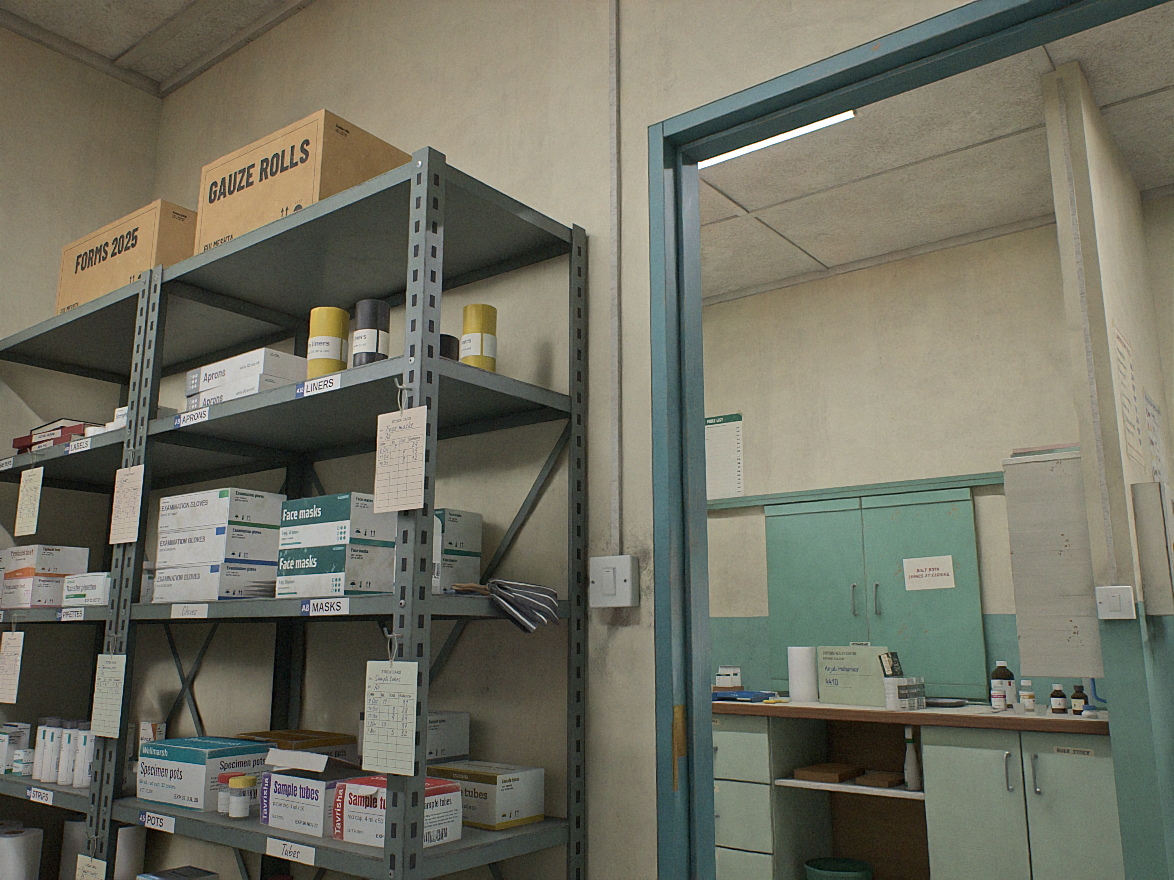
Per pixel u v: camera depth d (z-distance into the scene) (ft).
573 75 6.302
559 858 5.377
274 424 6.369
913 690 11.584
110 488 8.922
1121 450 8.720
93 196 9.244
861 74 5.103
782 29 5.350
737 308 15.760
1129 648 8.396
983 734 10.752
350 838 4.698
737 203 12.598
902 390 13.824
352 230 5.875
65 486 8.607
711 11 5.680
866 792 11.536
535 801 5.232
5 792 6.718
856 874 11.816
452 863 4.502
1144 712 8.251
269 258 6.311
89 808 5.962
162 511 6.173
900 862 12.765
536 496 5.913
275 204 6.145
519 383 5.308
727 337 15.789
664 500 5.326
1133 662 8.360
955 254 13.667
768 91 5.337
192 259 6.302
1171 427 11.680
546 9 6.564
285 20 8.669
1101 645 8.531
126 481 6.231
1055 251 12.837
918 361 13.748
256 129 8.678
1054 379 12.587
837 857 12.617
